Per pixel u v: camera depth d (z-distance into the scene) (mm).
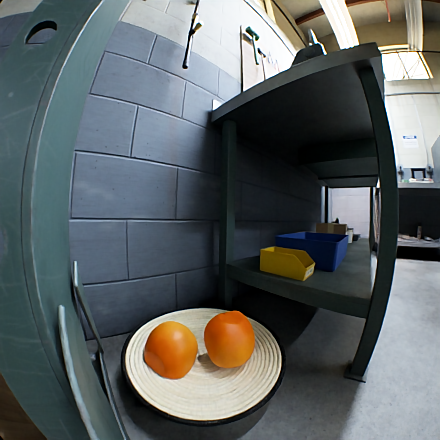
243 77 928
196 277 760
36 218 60
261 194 1089
